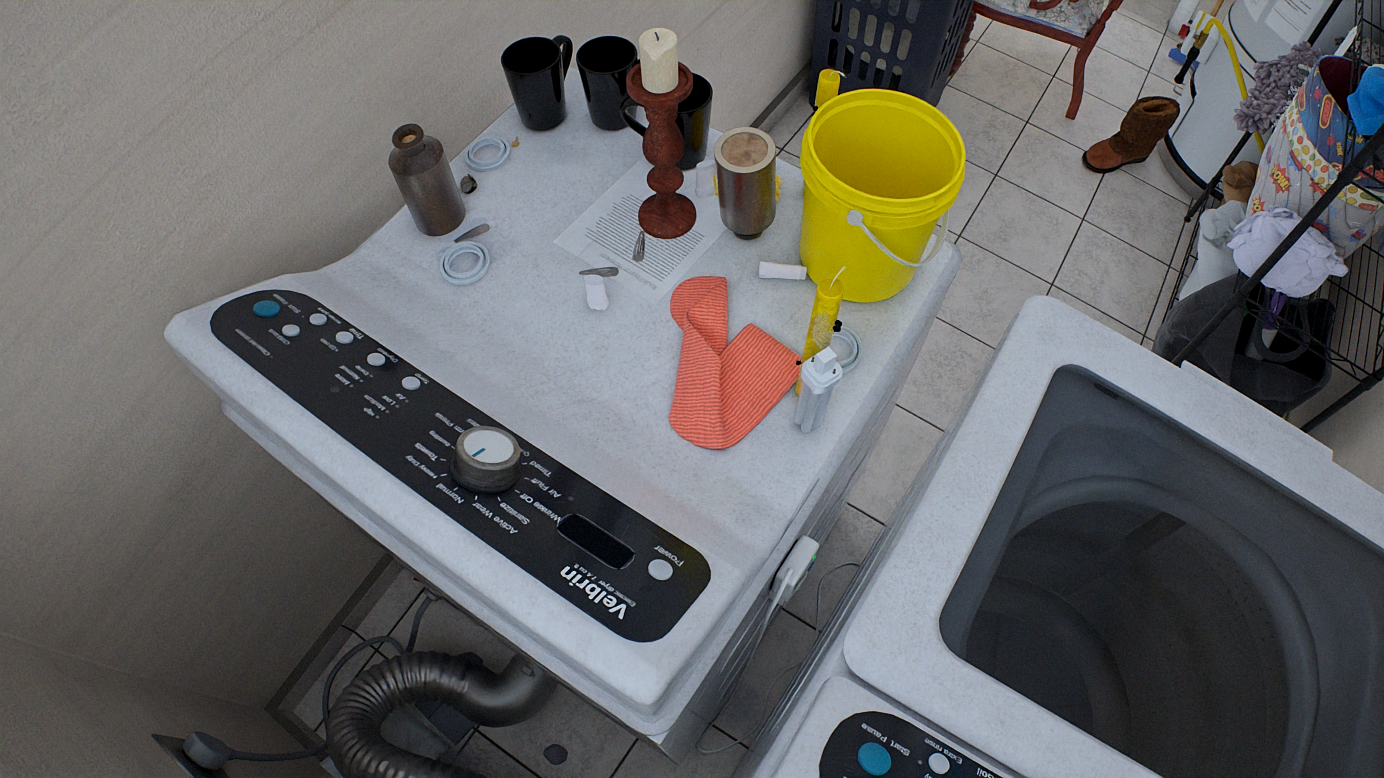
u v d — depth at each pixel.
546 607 0.648
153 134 0.780
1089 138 2.425
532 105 1.041
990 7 2.218
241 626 1.378
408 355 0.851
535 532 0.701
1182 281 2.168
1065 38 2.217
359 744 1.286
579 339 0.940
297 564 1.453
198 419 1.059
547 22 1.287
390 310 0.926
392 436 0.741
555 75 1.013
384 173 1.153
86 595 0.996
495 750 1.625
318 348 0.810
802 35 2.288
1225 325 1.550
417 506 0.687
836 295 0.724
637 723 0.755
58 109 0.663
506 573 0.661
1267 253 1.309
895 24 2.007
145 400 0.955
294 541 1.411
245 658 1.434
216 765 1.039
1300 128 1.249
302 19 0.875
